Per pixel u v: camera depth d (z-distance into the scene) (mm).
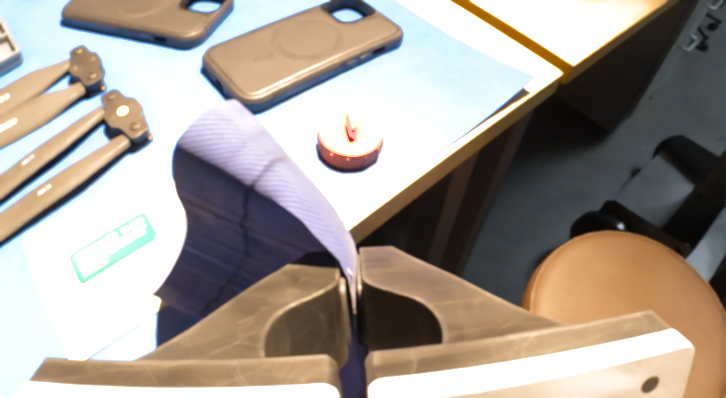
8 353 150
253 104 295
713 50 2422
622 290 657
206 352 66
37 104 234
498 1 495
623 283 665
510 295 1135
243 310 82
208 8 359
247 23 360
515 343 61
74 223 206
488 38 441
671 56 1463
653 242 739
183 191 108
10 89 232
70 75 268
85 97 262
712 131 1877
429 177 326
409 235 616
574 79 1586
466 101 367
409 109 346
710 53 2382
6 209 189
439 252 643
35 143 226
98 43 296
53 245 193
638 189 1321
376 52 374
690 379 587
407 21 420
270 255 137
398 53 386
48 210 205
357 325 109
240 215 113
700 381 588
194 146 95
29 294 173
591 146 1584
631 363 58
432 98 361
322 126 294
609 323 66
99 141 246
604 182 1488
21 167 205
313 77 327
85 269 192
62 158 228
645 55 1397
